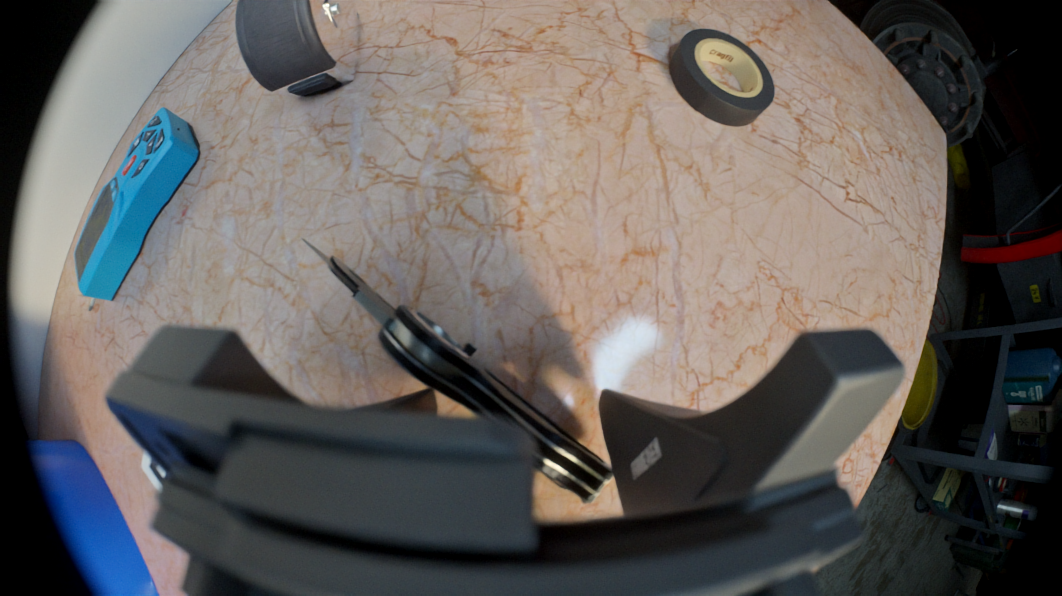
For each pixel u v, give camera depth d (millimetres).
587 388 166
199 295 156
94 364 138
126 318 147
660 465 88
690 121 187
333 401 157
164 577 123
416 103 177
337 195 169
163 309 152
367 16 184
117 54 105
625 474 116
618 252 174
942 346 873
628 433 114
